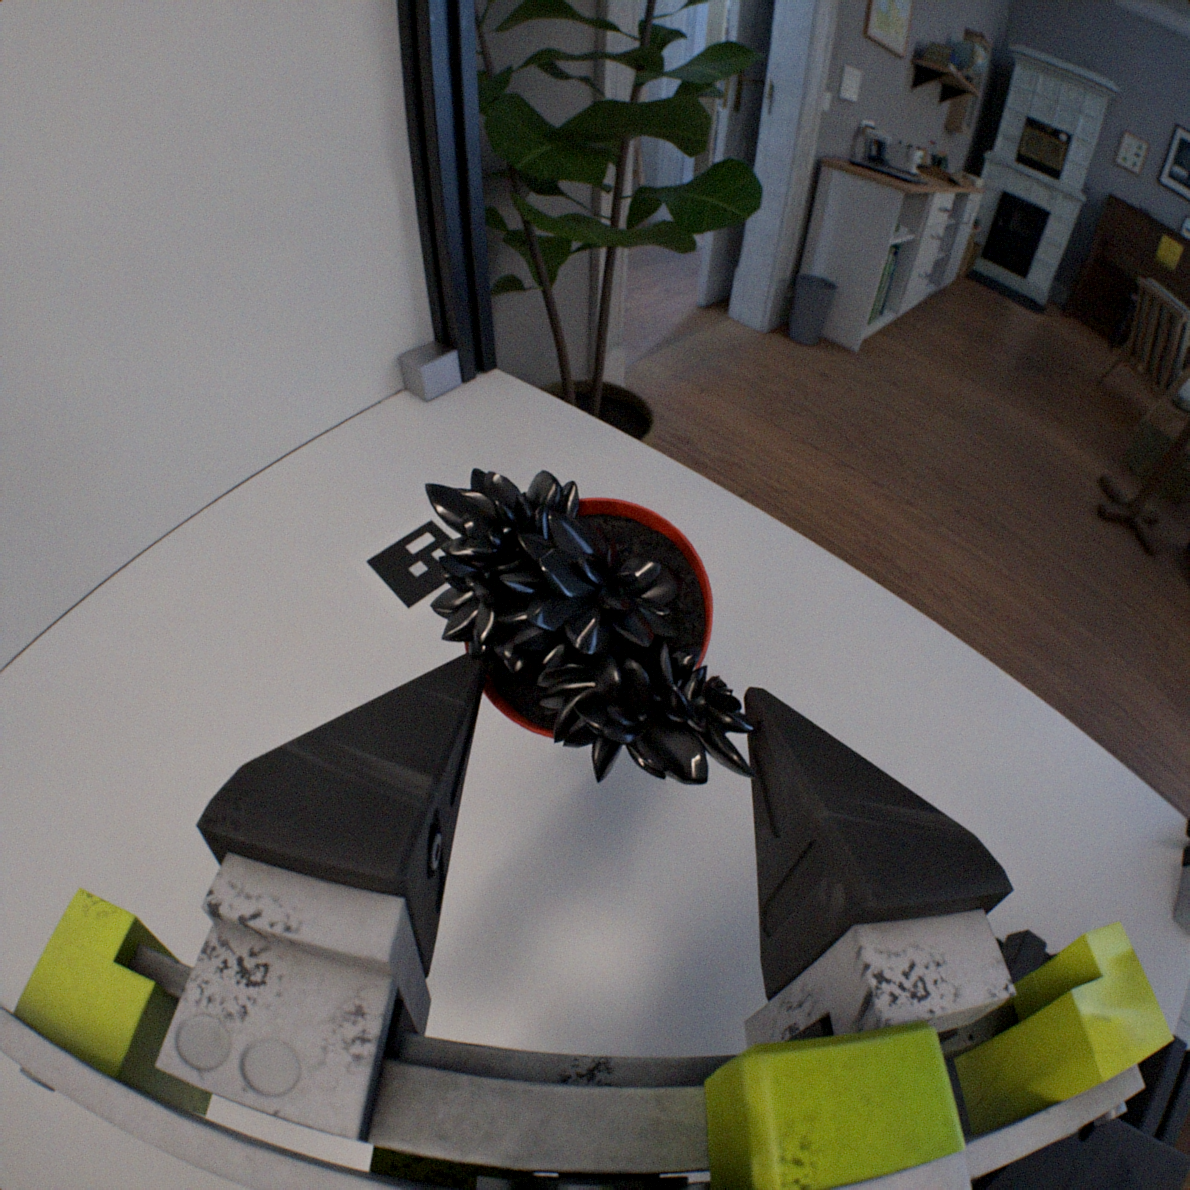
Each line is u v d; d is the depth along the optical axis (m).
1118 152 2.277
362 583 0.327
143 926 0.053
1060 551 1.461
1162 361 1.829
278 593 0.320
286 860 0.052
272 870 0.052
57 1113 0.109
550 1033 0.184
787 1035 0.062
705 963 0.204
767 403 1.845
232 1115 0.141
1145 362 1.982
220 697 0.273
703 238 3.140
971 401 2.017
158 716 0.262
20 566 0.256
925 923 0.056
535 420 0.433
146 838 0.217
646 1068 0.054
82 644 0.287
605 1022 0.188
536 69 0.825
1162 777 0.954
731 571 0.340
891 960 0.052
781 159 1.640
